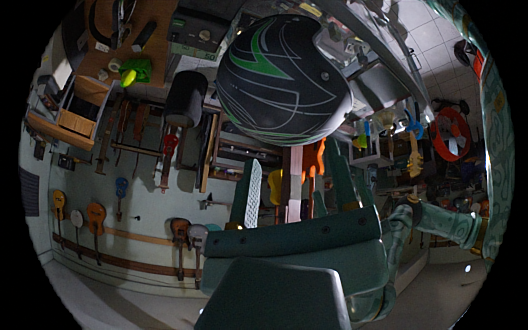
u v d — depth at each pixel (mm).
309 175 1503
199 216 2610
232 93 298
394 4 722
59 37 102
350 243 85
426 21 706
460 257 2122
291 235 102
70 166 1487
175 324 1387
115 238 1880
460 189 2631
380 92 505
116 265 1755
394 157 2801
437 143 1583
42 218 938
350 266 75
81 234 1551
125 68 398
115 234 1882
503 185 103
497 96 88
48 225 1105
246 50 272
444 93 1404
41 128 621
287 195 1348
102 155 1776
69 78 1296
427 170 2036
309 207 1472
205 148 2564
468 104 1329
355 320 192
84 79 922
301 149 1466
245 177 171
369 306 183
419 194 2929
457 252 2280
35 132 685
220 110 2498
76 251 1391
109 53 364
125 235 1965
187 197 2579
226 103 324
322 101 273
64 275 885
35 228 600
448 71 1066
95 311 782
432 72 1205
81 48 253
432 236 3108
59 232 1179
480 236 186
